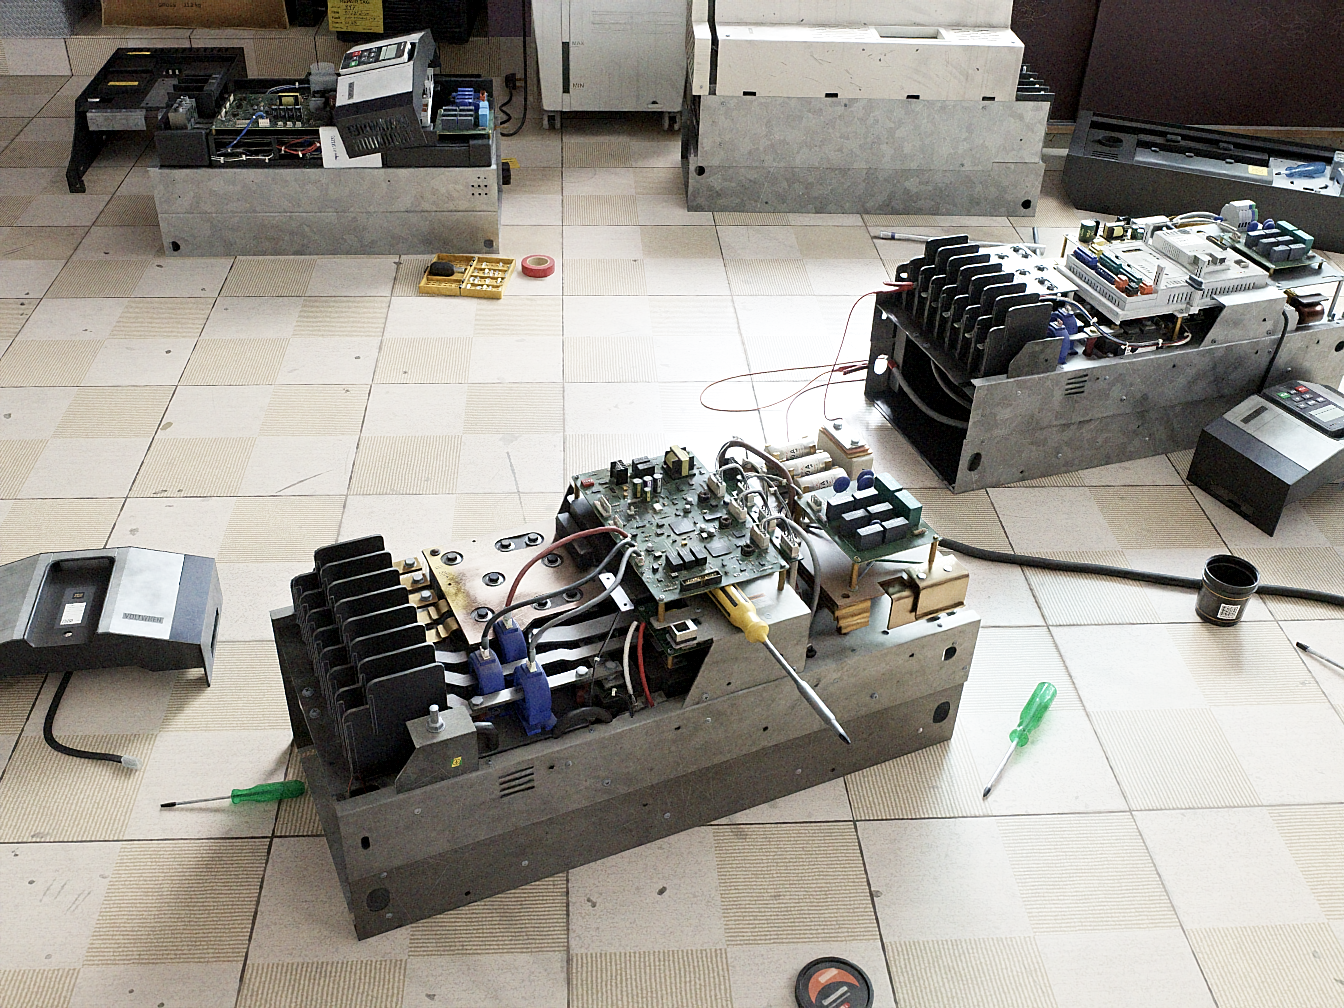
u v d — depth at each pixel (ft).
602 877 4.386
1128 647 5.403
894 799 4.702
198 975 4.033
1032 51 9.661
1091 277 6.322
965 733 4.978
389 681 3.820
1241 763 4.890
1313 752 4.946
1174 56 9.678
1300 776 4.845
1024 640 5.419
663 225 8.646
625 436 6.574
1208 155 9.378
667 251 8.326
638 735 4.153
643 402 6.841
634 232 8.543
